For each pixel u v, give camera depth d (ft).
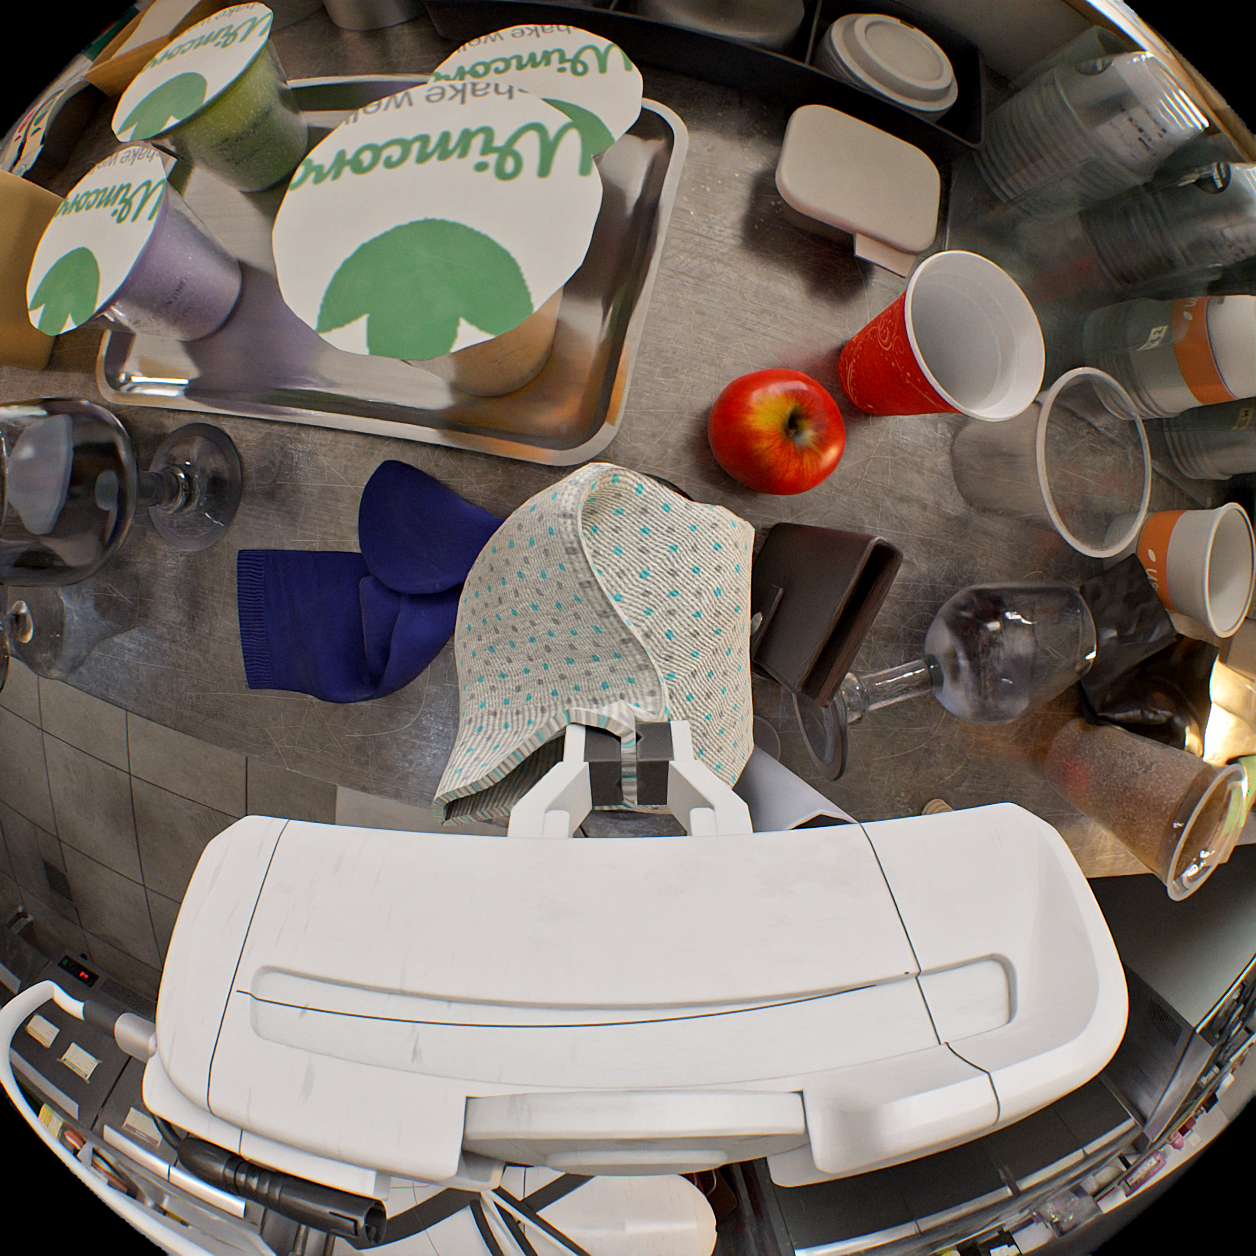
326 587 1.017
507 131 0.441
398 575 0.999
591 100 0.639
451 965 0.304
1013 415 0.721
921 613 1.147
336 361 0.944
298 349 0.930
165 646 1.008
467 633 0.703
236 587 1.006
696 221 0.966
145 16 0.446
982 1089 0.193
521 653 0.655
